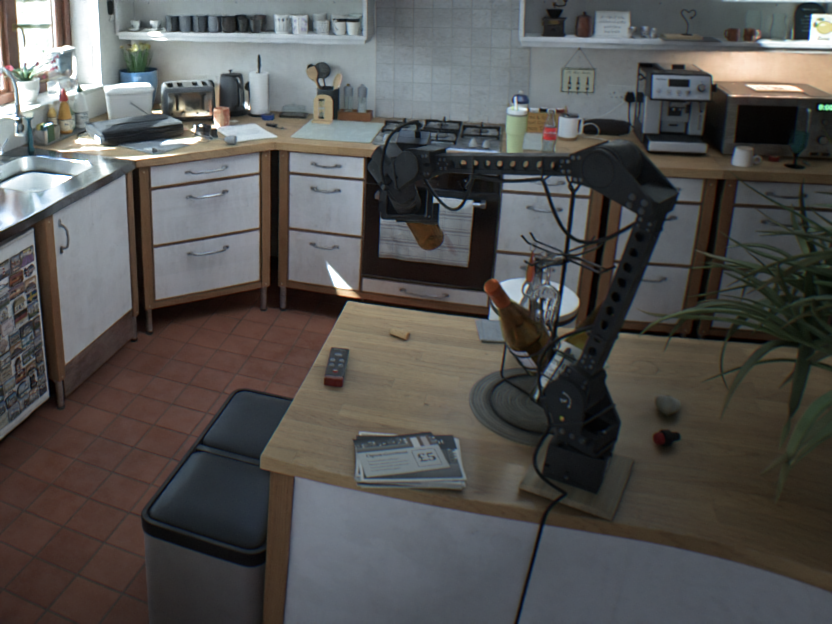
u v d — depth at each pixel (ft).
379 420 4.052
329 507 3.735
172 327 10.979
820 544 2.581
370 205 10.349
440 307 10.024
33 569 6.069
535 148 9.558
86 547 6.378
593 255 8.840
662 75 8.732
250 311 11.370
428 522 3.447
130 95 12.485
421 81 11.696
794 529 2.660
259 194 11.028
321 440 3.918
